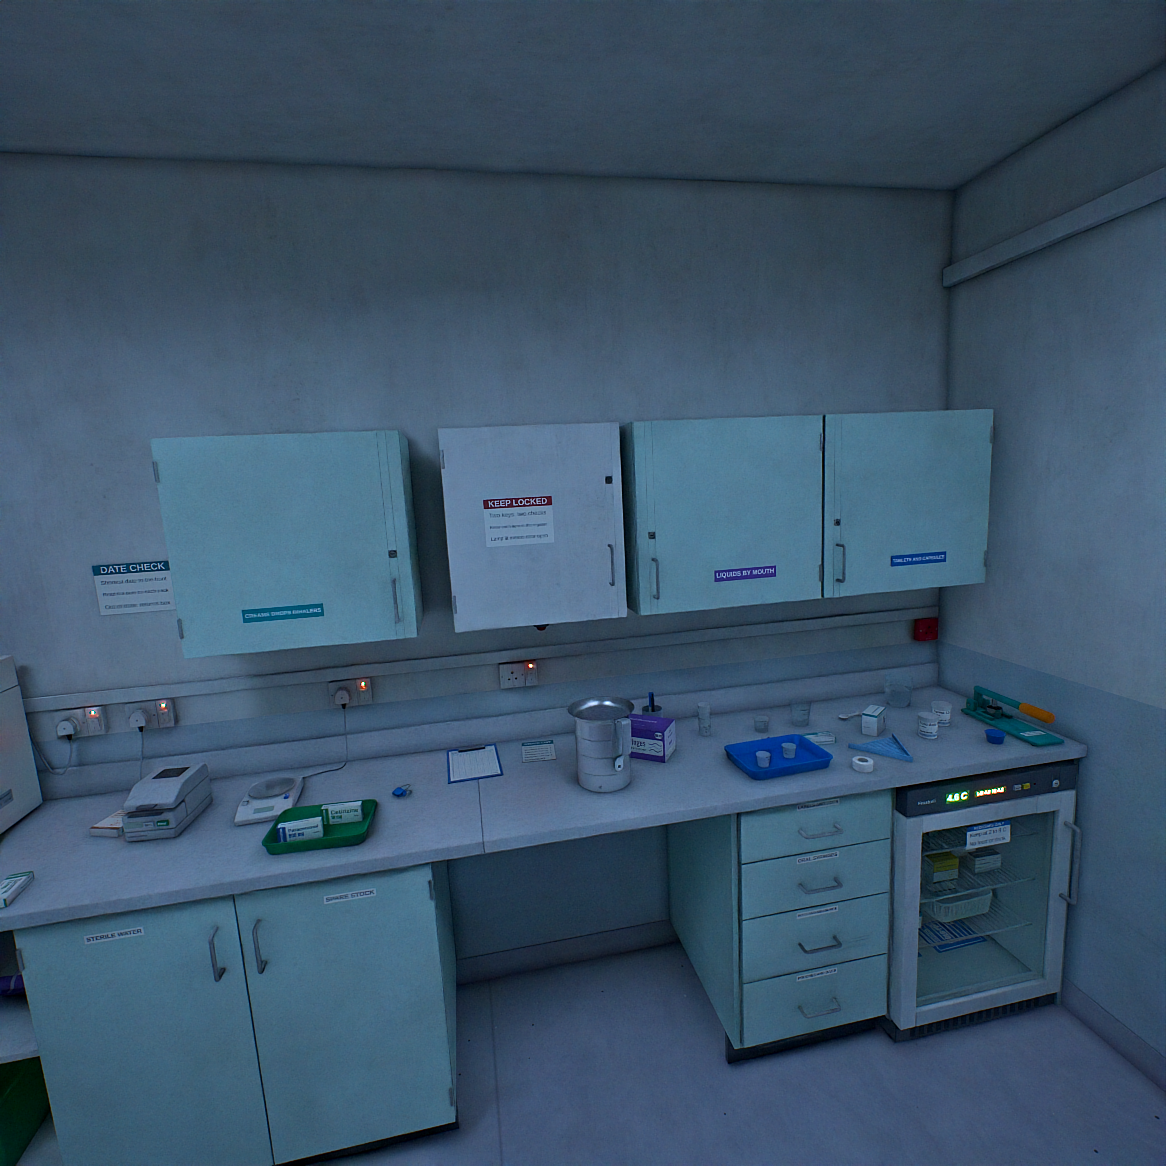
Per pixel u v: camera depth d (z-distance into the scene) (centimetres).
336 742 197.1
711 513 178.9
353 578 162.1
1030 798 180.9
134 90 140.0
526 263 189.7
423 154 172.8
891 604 231.7
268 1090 150.0
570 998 210.6
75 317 169.1
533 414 196.5
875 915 178.2
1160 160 152.4
